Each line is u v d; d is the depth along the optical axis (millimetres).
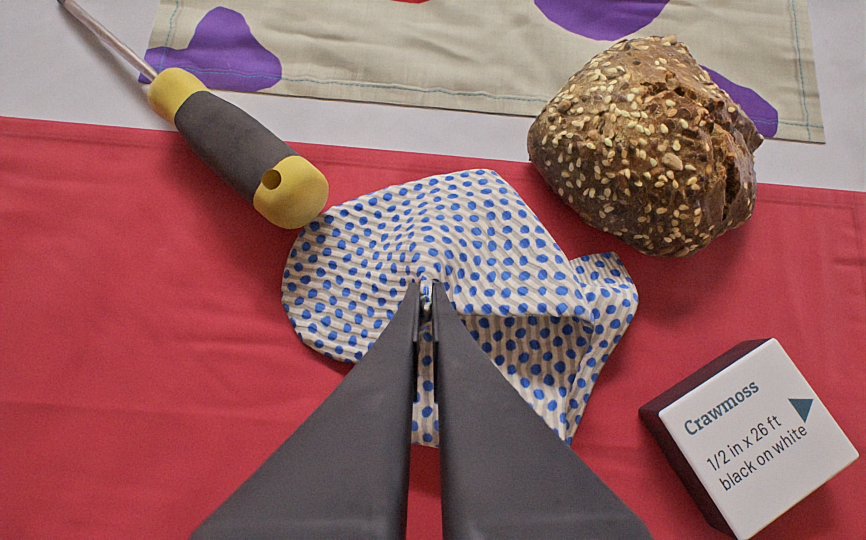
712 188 177
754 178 198
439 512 177
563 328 176
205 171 207
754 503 163
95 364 185
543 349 176
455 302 172
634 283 203
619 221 190
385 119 219
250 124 181
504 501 57
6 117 210
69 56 220
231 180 178
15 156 205
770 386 174
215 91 218
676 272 205
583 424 187
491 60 228
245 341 190
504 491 58
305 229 198
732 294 204
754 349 178
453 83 224
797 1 245
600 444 186
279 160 173
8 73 216
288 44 225
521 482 60
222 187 206
